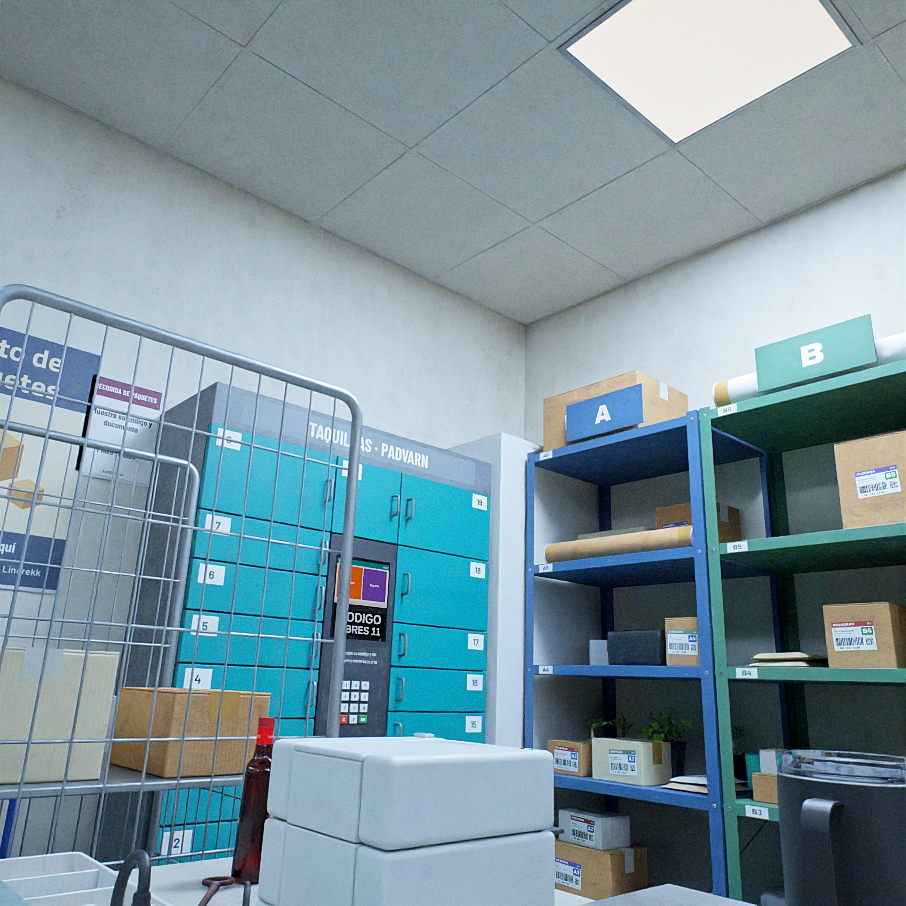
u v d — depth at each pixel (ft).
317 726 6.885
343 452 7.674
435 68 7.132
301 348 9.183
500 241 9.862
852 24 6.484
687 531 7.578
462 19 6.595
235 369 8.528
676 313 9.998
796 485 8.282
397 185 8.833
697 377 9.535
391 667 7.554
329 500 7.346
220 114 7.827
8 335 7.002
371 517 7.748
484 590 8.606
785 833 1.587
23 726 3.266
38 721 3.307
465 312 11.277
